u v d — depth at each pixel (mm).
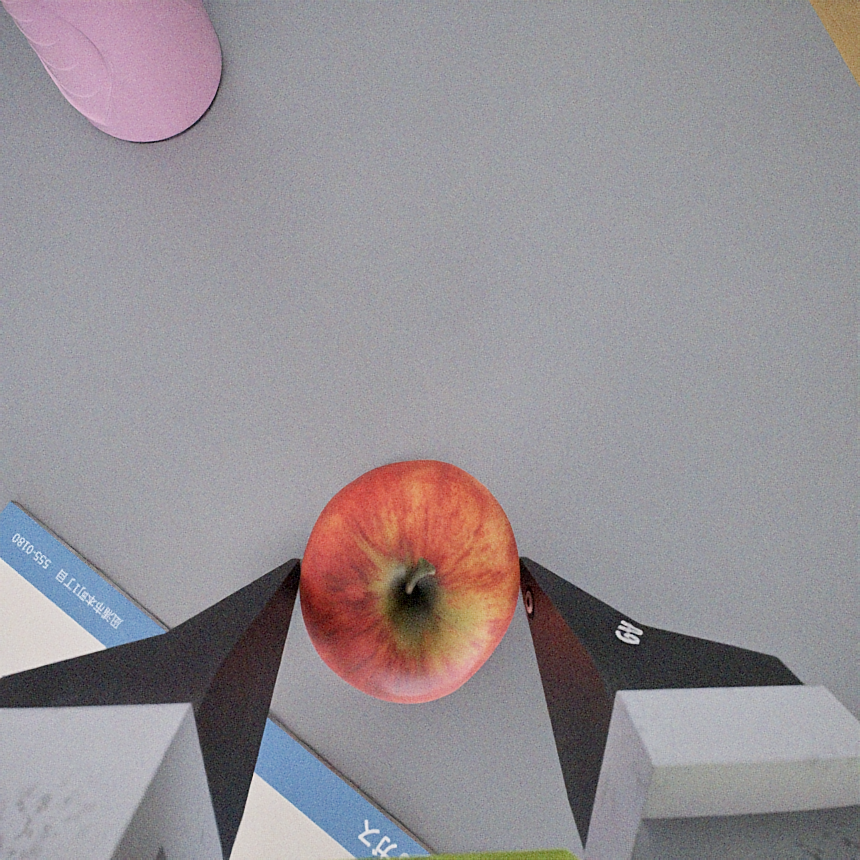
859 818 61
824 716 65
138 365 163
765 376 179
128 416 161
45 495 156
